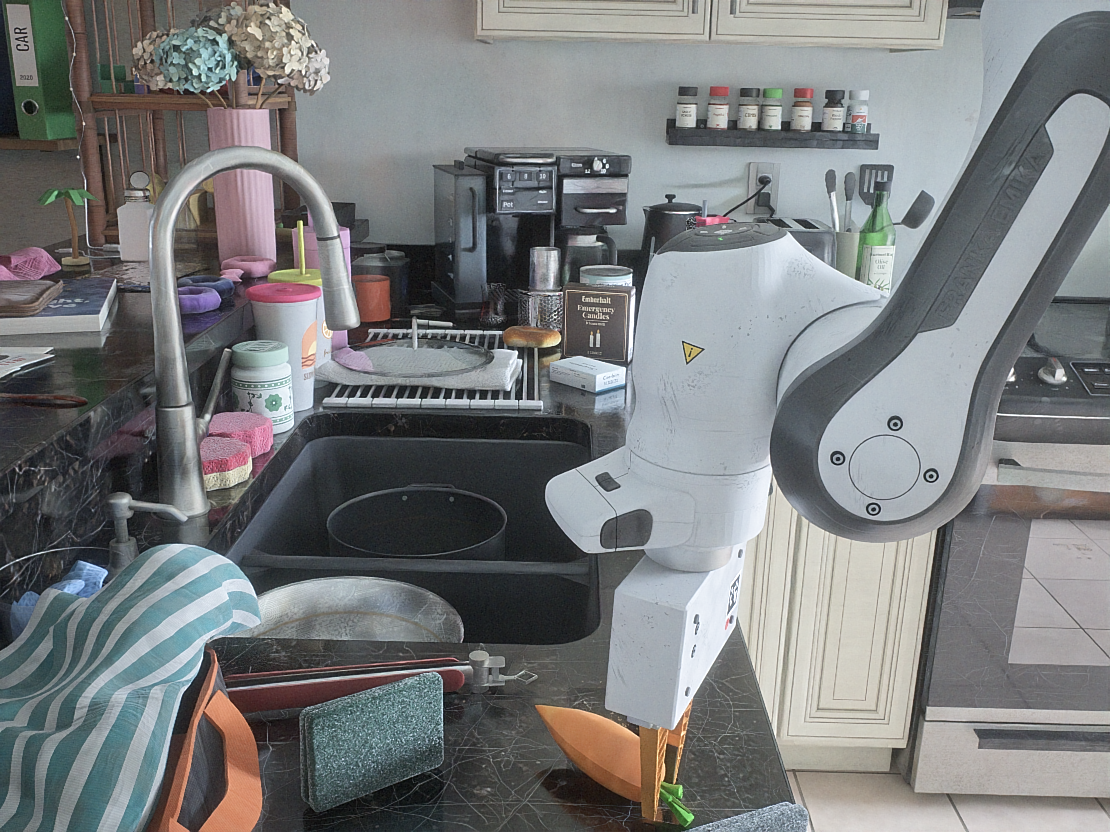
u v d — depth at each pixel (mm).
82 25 1953
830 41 2046
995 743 2062
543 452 1593
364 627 1221
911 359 482
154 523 1171
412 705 736
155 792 631
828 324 567
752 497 614
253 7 1677
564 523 613
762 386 587
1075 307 2418
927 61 2366
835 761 2266
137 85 2020
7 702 668
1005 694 2064
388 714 726
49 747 614
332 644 930
